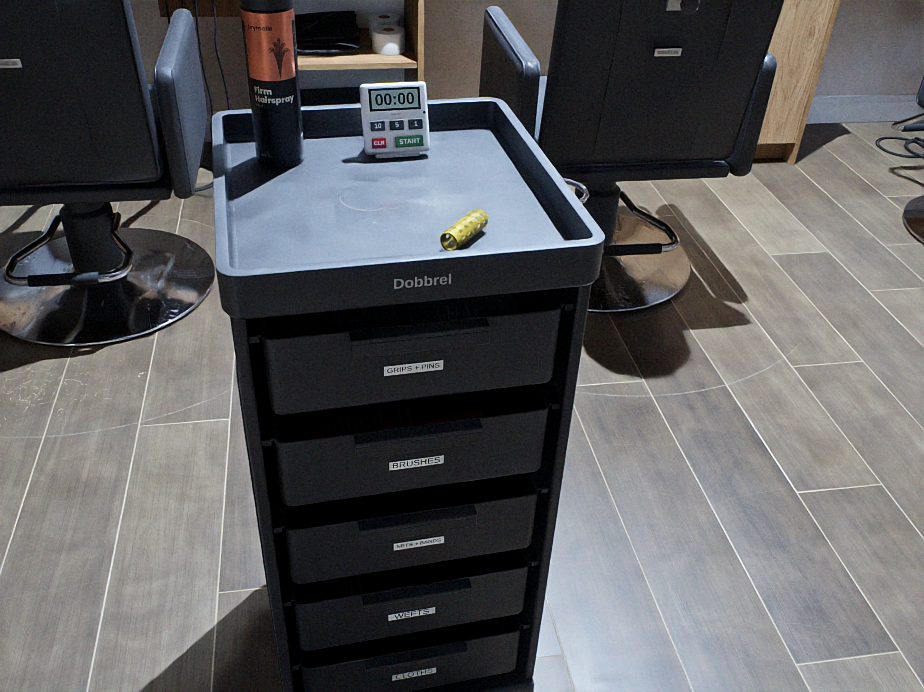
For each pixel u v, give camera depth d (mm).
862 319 2324
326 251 879
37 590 1531
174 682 1398
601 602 1553
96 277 1973
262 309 798
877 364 2162
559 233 927
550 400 992
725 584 1595
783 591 1587
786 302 2379
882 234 2718
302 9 2898
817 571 1627
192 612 1506
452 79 3128
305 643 1124
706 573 1614
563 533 1681
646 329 2250
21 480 1743
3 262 2402
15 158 1832
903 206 2882
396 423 1087
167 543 1626
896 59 3364
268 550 1007
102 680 1396
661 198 2866
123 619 1489
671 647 1483
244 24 943
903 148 3280
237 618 1499
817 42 2863
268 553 1010
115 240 2112
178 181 1935
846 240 2678
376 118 1044
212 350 2112
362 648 1295
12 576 1554
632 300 2327
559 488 1061
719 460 1862
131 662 1424
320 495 975
